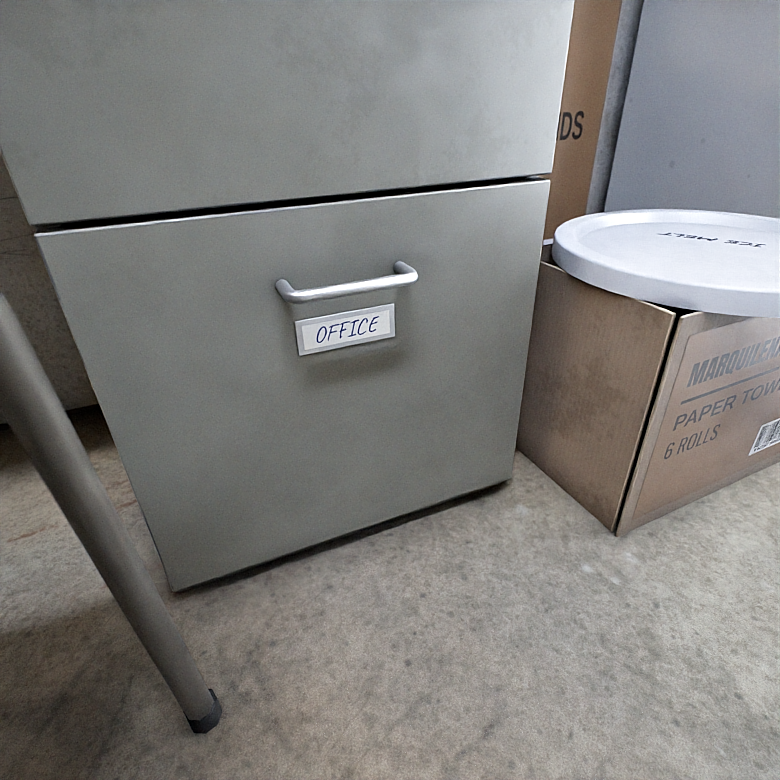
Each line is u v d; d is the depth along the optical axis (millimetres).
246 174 327
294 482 465
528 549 534
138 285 333
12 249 646
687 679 414
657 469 511
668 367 435
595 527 558
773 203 685
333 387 433
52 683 424
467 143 378
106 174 297
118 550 267
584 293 502
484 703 402
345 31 312
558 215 797
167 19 275
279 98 314
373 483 507
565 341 544
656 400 454
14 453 699
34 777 365
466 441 533
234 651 444
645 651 435
